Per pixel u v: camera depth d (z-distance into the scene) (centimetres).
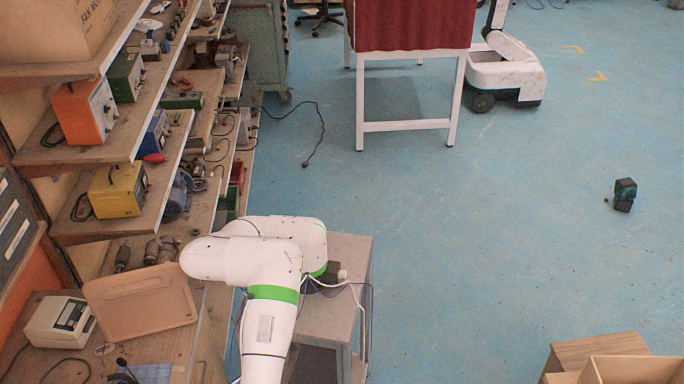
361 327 228.1
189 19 250.5
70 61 151.7
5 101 168.5
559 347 216.6
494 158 384.1
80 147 172.2
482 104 423.9
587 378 149.9
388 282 297.6
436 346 266.0
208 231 245.7
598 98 446.3
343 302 174.6
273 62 415.7
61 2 141.1
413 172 372.7
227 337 252.2
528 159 382.8
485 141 400.4
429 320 277.9
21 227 151.3
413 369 256.4
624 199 331.6
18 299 176.8
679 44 522.7
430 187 360.1
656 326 273.5
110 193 184.2
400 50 341.0
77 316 163.8
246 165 351.2
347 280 179.7
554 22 565.8
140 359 162.2
